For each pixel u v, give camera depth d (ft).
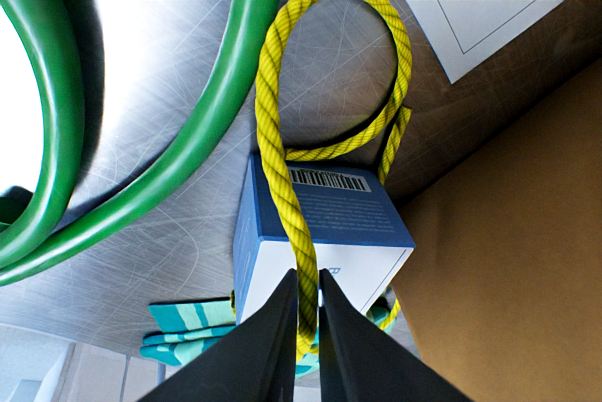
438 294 0.489
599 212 0.359
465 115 0.503
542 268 0.386
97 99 0.373
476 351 0.400
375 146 0.521
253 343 0.182
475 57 0.422
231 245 0.625
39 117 0.366
